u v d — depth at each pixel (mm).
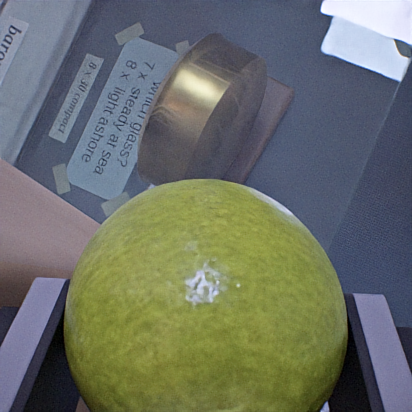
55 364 95
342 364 93
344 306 93
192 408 82
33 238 149
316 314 85
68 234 204
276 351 81
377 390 84
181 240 84
